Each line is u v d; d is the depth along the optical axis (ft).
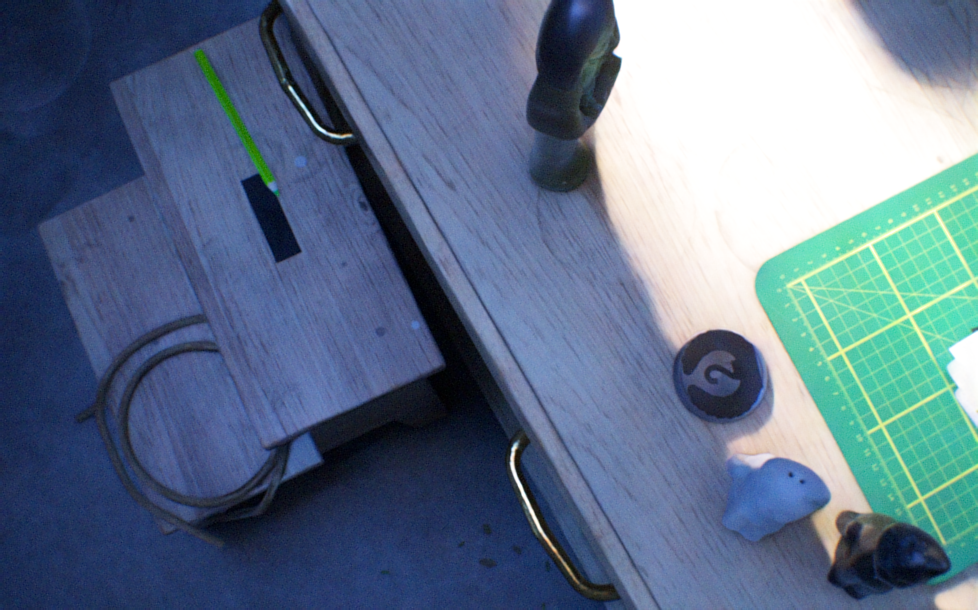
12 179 5.442
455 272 2.362
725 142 2.439
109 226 4.561
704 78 2.468
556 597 5.111
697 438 2.307
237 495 4.325
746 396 2.308
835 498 2.289
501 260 2.372
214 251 3.708
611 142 2.431
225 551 5.110
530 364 2.329
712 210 2.407
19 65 5.566
